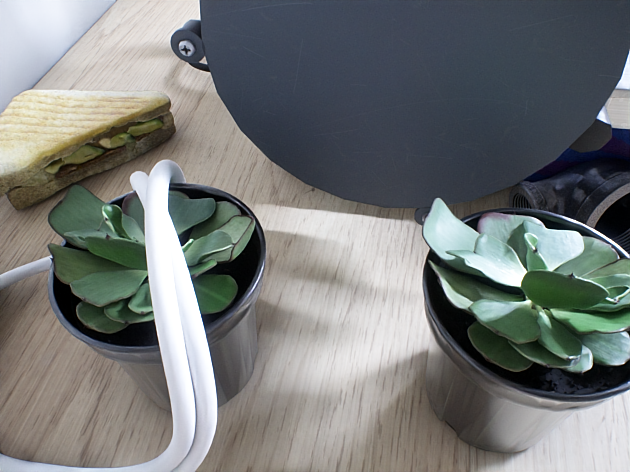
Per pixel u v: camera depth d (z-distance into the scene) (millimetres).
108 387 273
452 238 218
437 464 244
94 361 283
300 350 285
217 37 236
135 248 178
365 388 270
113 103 384
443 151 261
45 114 376
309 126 264
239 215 221
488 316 186
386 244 335
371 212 355
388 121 254
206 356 179
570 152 324
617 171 292
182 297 176
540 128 242
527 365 182
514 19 208
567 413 207
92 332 209
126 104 383
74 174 372
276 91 252
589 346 193
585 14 202
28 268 307
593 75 219
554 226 230
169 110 399
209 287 216
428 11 211
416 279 316
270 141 276
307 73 242
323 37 227
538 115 237
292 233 343
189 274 195
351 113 254
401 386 270
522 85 228
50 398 270
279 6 221
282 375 276
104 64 493
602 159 307
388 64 232
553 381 190
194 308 177
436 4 209
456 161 265
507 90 231
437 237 215
